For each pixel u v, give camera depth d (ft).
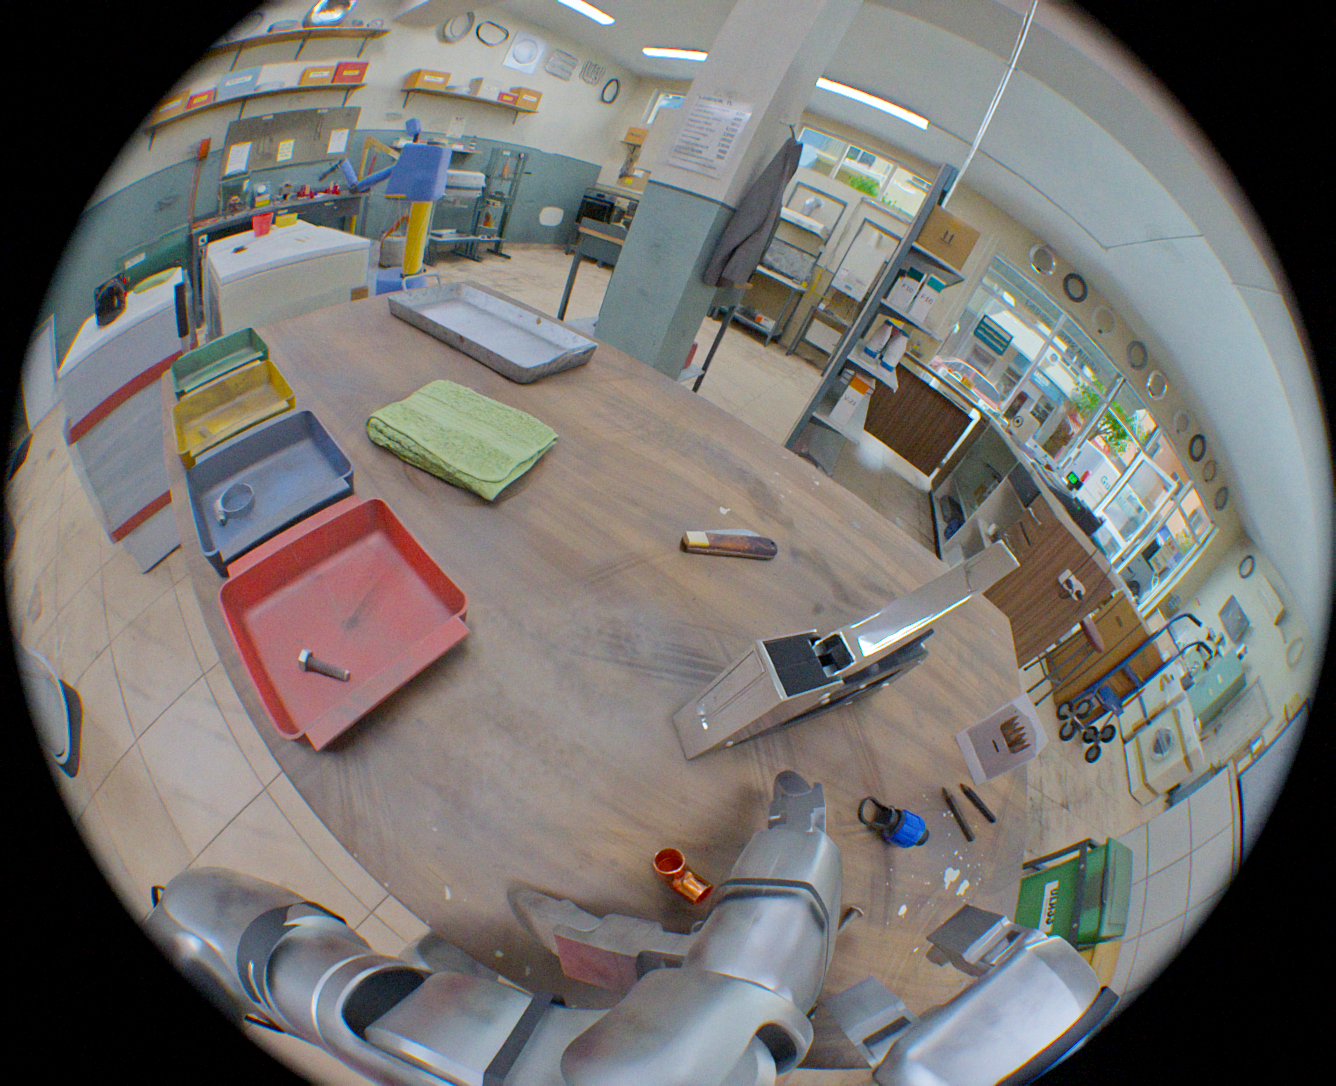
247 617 0.581
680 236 4.668
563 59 8.508
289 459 0.909
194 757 1.378
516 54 7.039
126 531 1.481
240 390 0.934
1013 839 0.812
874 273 12.494
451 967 0.570
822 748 0.940
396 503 1.000
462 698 0.738
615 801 0.703
